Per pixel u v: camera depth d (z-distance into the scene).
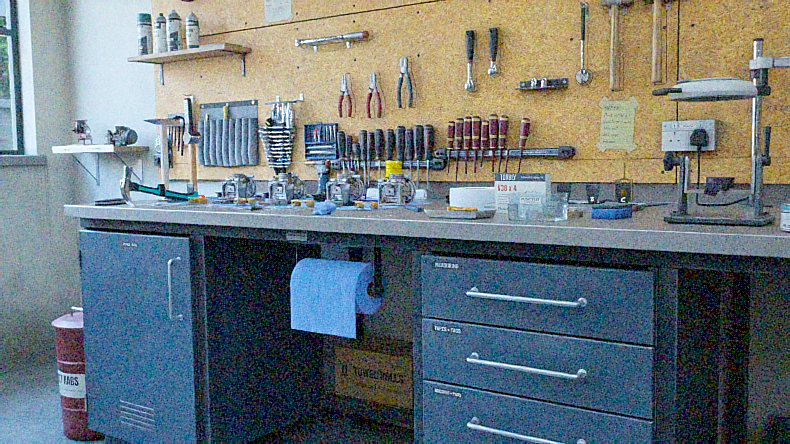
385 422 3.003
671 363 1.535
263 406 2.601
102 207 2.490
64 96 4.024
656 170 2.297
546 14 2.459
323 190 3.005
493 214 1.841
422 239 1.855
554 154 2.457
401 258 2.900
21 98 3.952
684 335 1.732
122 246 2.501
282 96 3.137
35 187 3.909
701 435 1.907
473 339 1.768
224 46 3.096
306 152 3.074
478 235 1.701
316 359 2.823
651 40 2.278
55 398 3.374
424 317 1.868
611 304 1.574
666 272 1.528
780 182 2.108
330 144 3.007
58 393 3.447
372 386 2.707
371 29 2.857
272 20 3.135
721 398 2.274
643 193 2.341
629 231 1.506
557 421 1.663
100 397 2.636
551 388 1.665
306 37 3.040
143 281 2.452
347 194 2.354
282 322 2.665
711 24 2.179
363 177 2.930
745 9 2.126
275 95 3.158
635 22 2.300
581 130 2.422
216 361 2.366
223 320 2.437
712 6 2.174
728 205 2.147
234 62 3.280
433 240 1.837
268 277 2.600
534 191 1.914
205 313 2.326
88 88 3.949
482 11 2.589
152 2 3.557
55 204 4.003
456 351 1.797
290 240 2.103
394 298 2.933
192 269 2.328
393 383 2.656
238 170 3.315
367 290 2.021
